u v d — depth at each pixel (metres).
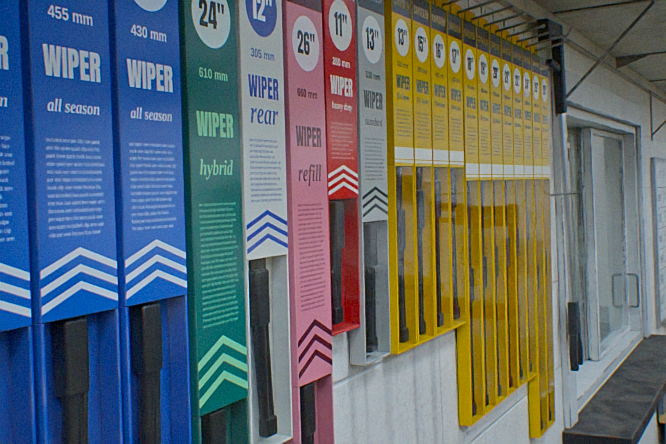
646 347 2.969
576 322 1.971
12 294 0.560
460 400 1.381
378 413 1.118
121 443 0.651
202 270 0.739
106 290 0.637
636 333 3.095
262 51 0.830
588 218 2.624
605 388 2.401
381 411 1.127
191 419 0.737
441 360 1.327
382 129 1.080
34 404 0.577
